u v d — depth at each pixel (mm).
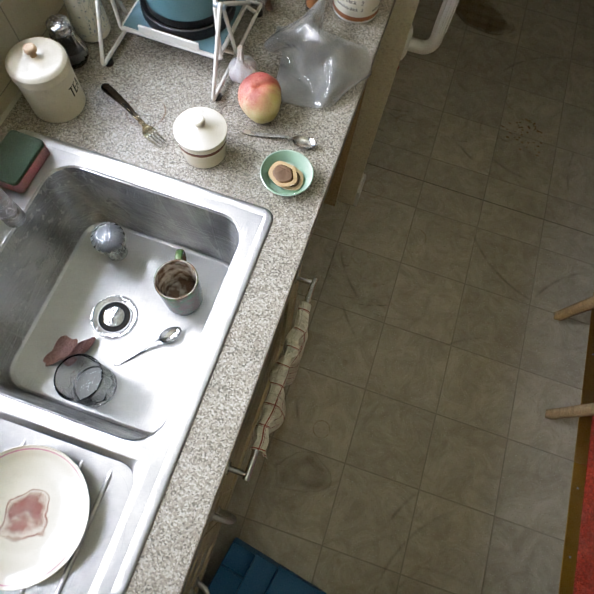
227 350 754
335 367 1652
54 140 859
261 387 1233
